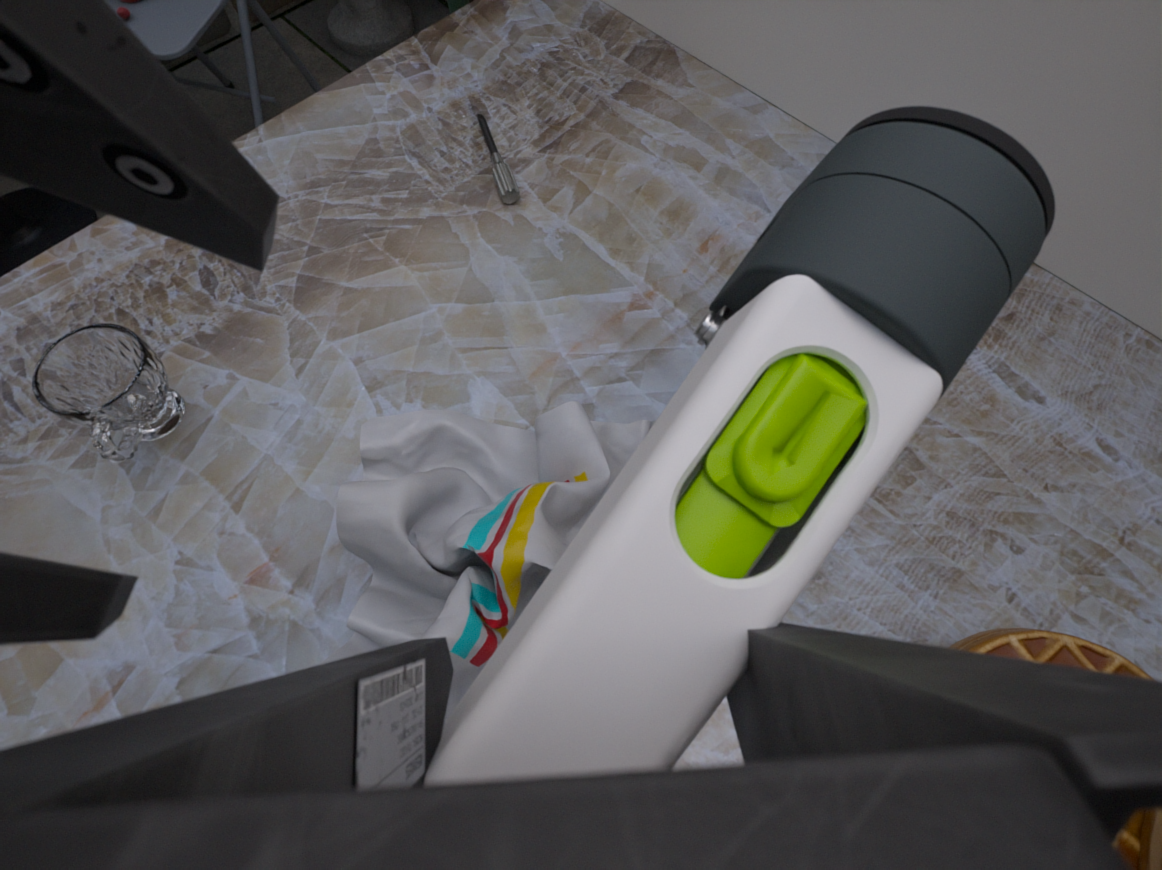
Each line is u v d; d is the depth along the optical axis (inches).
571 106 25.61
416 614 16.53
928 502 18.70
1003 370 20.67
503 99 25.72
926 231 3.93
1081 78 18.05
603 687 3.88
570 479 17.21
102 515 18.11
